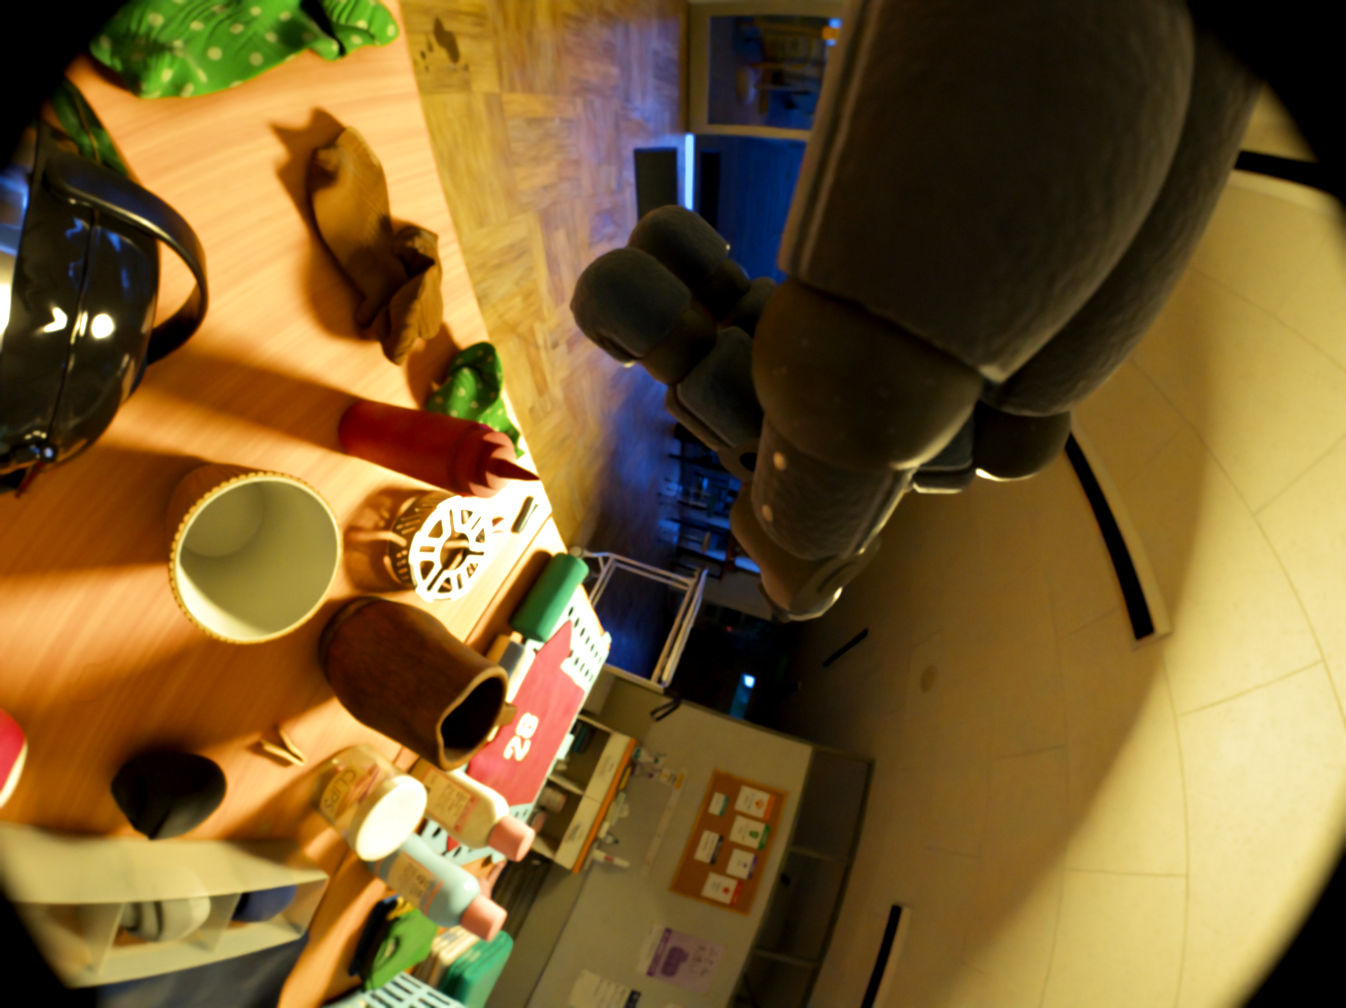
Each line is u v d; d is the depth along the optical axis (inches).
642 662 251.97
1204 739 15.54
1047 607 48.76
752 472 2.87
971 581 76.51
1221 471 19.68
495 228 41.63
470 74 25.43
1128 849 18.28
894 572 128.37
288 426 8.37
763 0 43.55
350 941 12.00
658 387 124.33
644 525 158.56
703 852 78.43
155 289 2.43
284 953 7.17
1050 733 38.56
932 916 40.90
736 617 245.73
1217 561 19.37
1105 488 39.29
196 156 3.08
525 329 56.06
